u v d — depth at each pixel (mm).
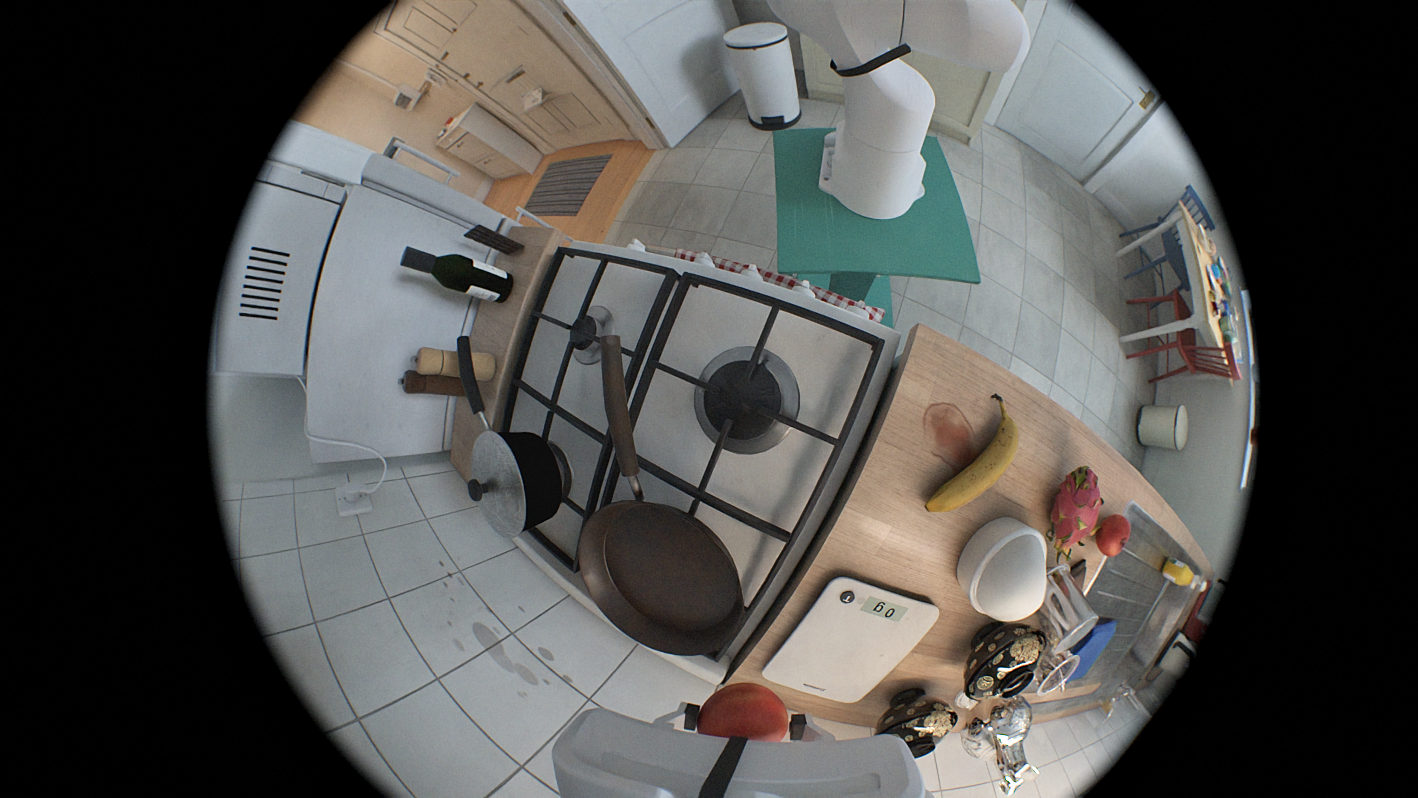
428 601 217
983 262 971
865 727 277
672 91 1026
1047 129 544
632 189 1441
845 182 352
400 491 341
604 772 52
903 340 1091
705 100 1205
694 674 345
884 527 298
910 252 373
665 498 413
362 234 175
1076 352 817
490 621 267
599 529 372
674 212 1362
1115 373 708
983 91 519
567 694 229
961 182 968
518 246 444
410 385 343
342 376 223
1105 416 742
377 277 245
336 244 129
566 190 1599
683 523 355
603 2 354
